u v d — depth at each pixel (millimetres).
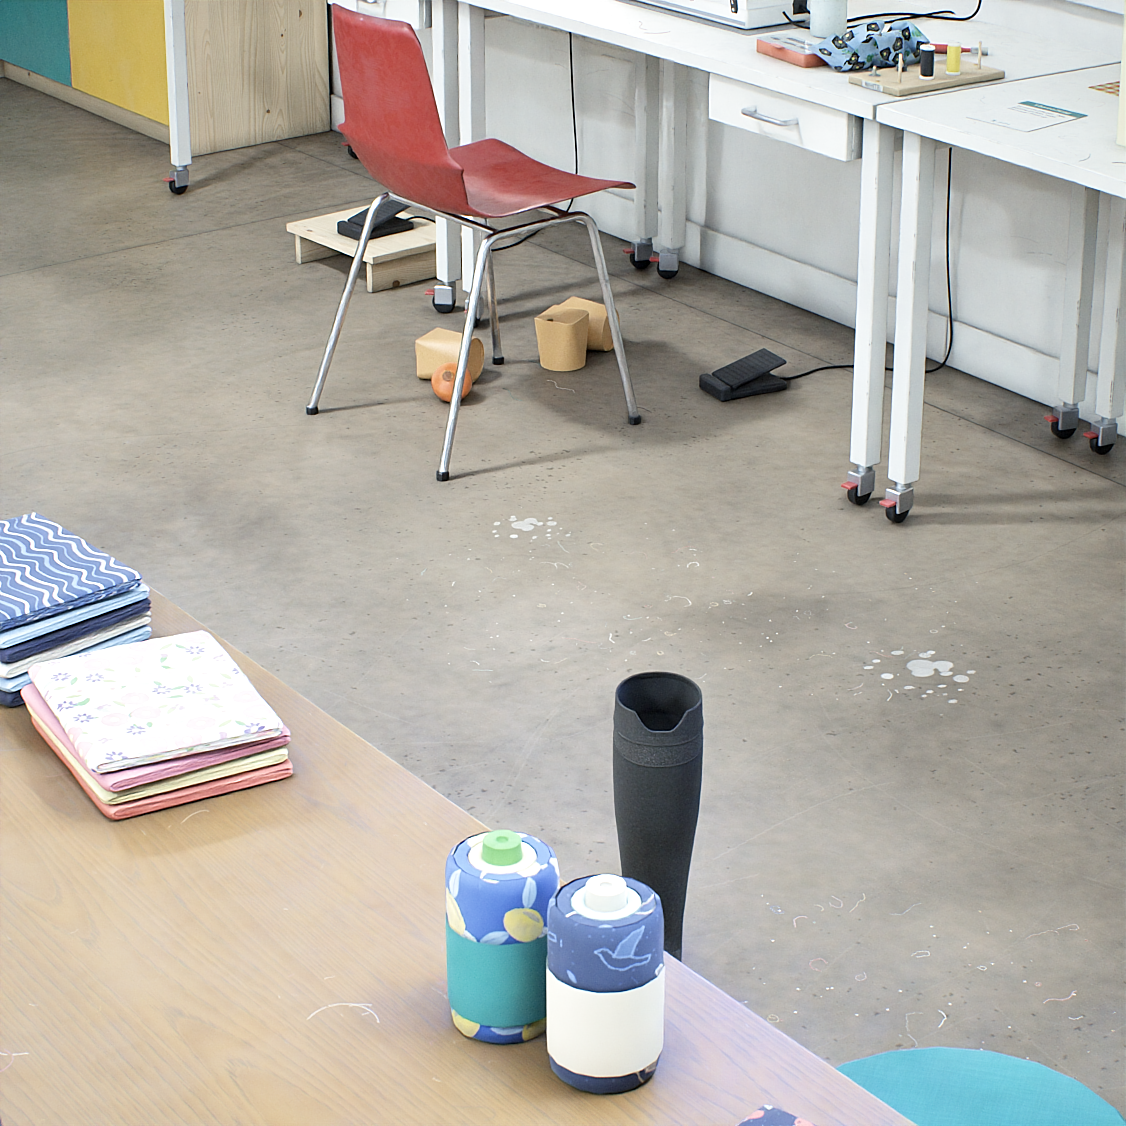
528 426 4799
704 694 3786
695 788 2795
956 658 3894
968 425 4809
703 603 4079
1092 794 3498
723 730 3681
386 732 3676
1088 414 4821
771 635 3970
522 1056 1648
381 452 4679
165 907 1815
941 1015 3006
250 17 6581
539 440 4733
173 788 1941
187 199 6245
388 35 4347
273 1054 1648
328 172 6462
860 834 3405
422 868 1868
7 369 5108
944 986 3063
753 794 3508
